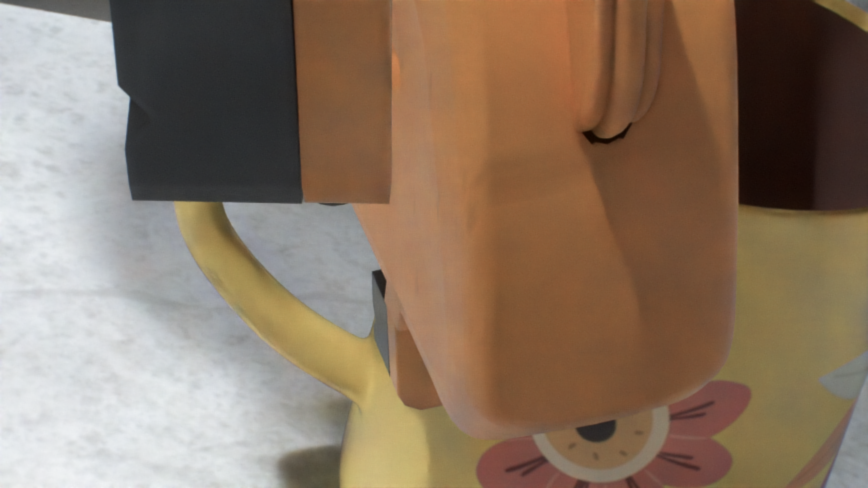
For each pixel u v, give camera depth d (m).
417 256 0.324
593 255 0.305
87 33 0.588
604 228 0.304
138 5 0.134
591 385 0.316
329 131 0.140
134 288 0.510
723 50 0.298
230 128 0.140
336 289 0.526
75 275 0.510
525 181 0.298
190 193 0.144
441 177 0.303
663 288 0.311
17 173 0.535
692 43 0.296
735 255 0.313
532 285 0.305
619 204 0.303
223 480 0.467
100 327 0.497
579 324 0.310
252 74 0.137
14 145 0.543
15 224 0.520
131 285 0.511
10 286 0.502
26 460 0.460
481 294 0.305
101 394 0.480
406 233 0.327
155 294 0.510
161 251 0.523
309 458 0.478
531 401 0.315
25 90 0.562
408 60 0.309
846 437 0.522
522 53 0.291
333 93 0.138
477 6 0.288
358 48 0.136
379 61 0.136
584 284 0.307
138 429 0.474
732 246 0.312
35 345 0.488
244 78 0.137
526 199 0.299
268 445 0.479
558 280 0.306
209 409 0.484
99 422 0.473
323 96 0.138
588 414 0.319
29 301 0.499
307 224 0.543
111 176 0.542
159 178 0.142
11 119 0.551
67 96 0.564
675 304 0.313
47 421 0.470
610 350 0.314
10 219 0.521
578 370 0.314
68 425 0.471
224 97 0.138
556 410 0.317
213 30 0.135
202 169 0.142
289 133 0.140
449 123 0.296
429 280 0.320
